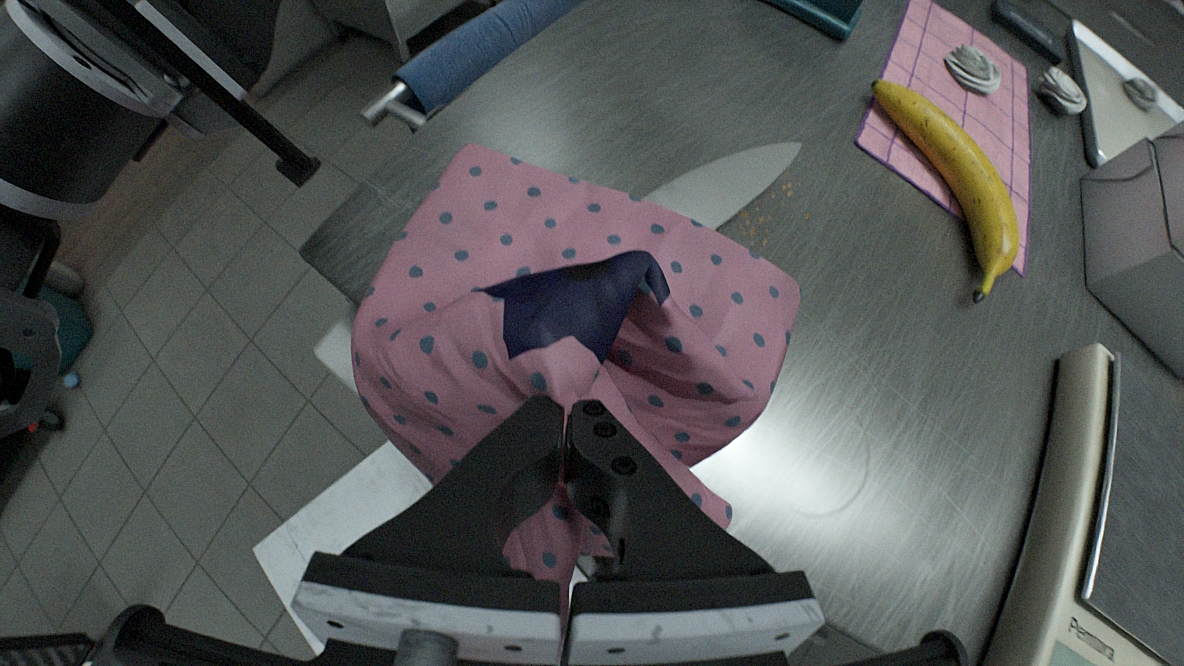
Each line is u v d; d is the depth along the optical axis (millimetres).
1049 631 133
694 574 75
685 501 93
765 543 177
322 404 1041
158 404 989
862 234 234
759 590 63
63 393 959
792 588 63
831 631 925
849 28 288
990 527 181
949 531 180
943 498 186
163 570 842
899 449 193
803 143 254
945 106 288
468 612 56
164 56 98
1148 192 206
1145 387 169
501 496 92
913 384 205
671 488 96
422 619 53
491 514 84
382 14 1182
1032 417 203
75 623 747
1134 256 204
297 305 1123
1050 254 249
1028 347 219
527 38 324
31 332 92
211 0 93
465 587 59
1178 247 173
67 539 820
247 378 1043
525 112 246
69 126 79
